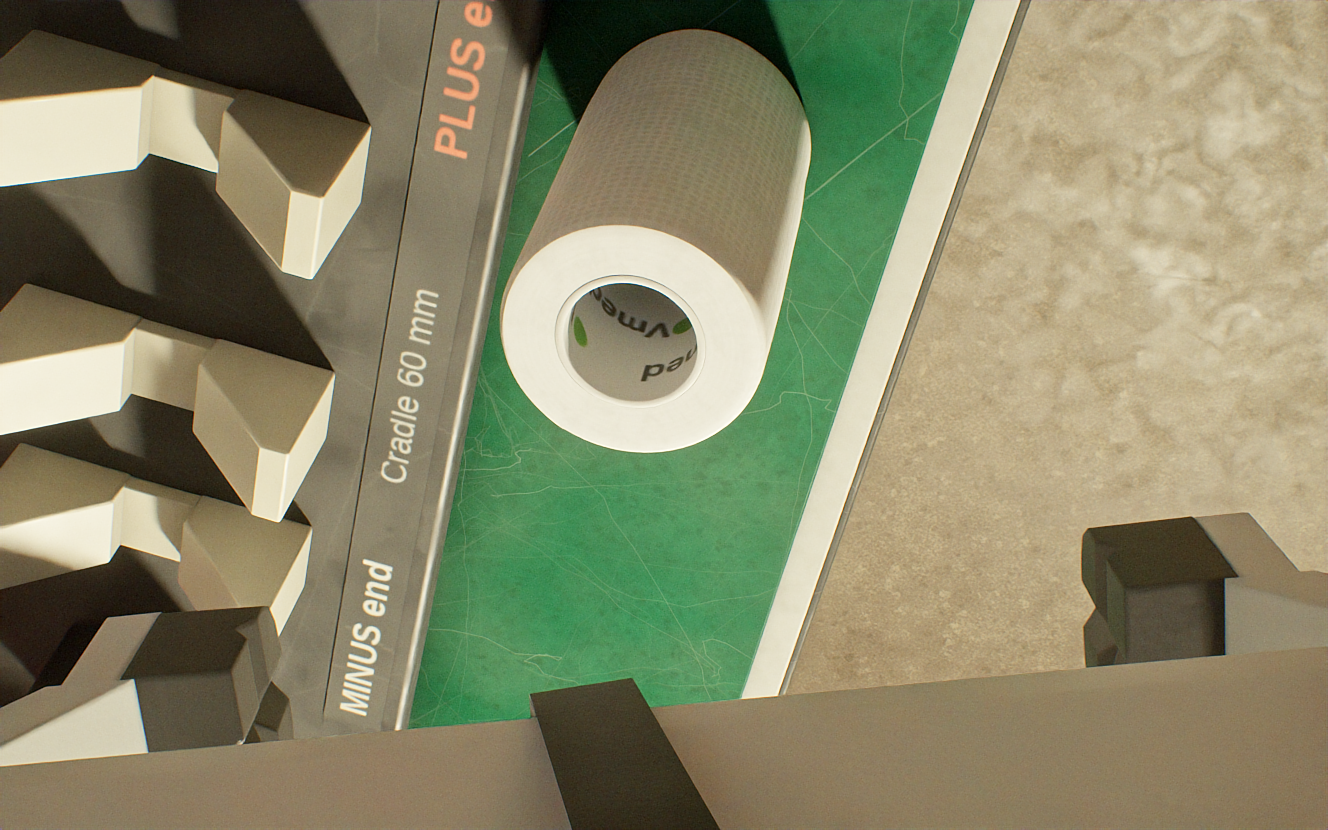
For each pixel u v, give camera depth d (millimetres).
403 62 364
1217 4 1155
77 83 360
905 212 378
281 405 392
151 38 370
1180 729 116
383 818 115
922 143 368
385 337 398
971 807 110
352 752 124
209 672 162
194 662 164
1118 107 1200
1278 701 118
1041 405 1327
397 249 386
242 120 362
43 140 358
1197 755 113
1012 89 1206
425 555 429
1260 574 159
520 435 421
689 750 120
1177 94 1189
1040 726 118
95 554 428
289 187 348
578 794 104
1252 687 120
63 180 391
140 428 423
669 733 122
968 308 1295
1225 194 1220
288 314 400
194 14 366
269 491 386
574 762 111
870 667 1480
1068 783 111
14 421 393
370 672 451
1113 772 112
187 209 390
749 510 422
